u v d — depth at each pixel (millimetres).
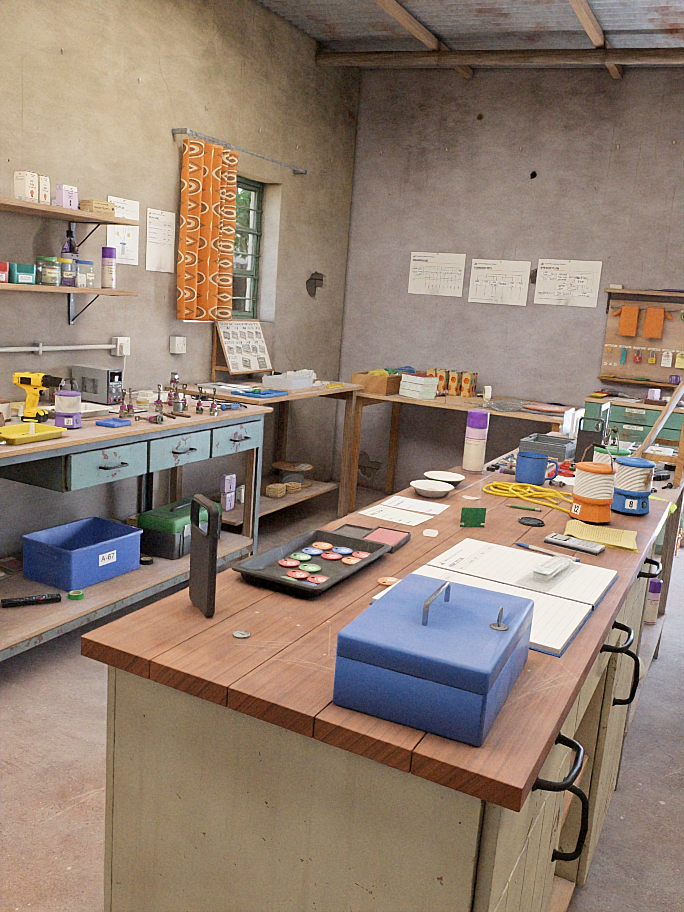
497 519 1795
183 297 4039
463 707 856
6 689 2694
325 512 5198
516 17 4161
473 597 1050
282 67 4703
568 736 1219
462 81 5225
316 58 4994
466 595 1055
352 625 931
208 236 4111
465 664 852
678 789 2403
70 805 2125
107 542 3154
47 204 3102
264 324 4949
